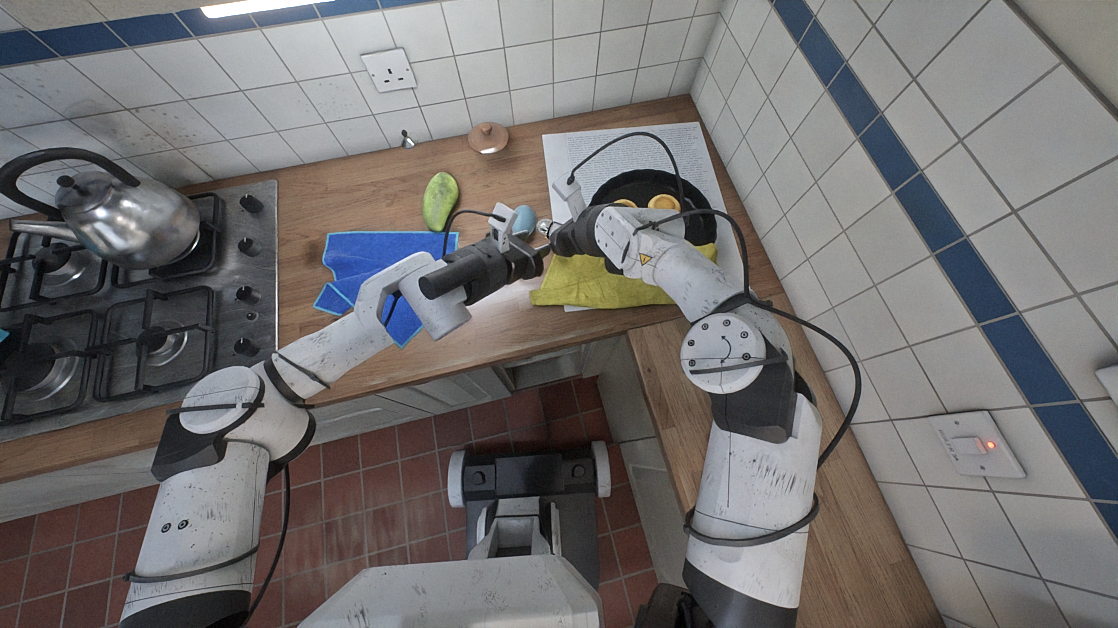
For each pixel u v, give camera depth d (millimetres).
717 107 988
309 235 933
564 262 912
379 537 1512
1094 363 426
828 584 699
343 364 518
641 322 866
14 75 686
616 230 534
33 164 670
